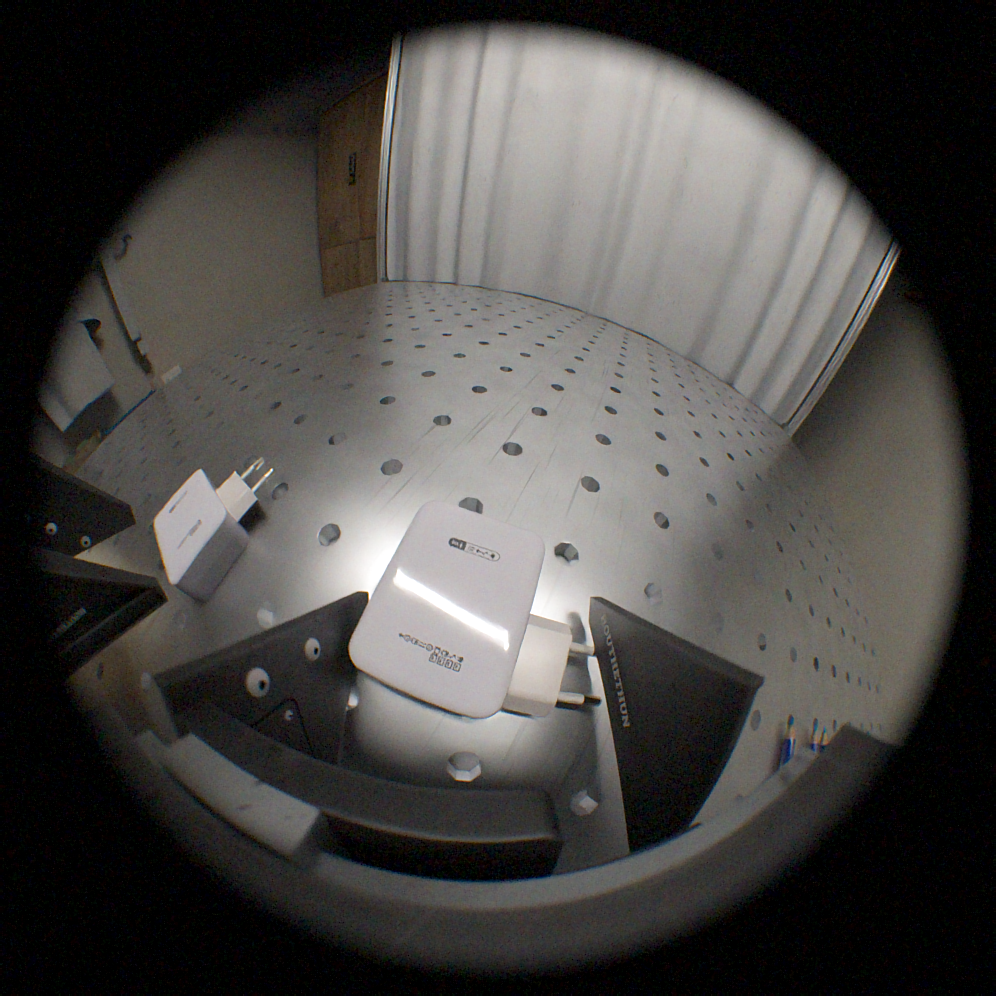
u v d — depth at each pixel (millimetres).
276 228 535
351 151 334
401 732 66
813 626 96
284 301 889
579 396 215
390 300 416
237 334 745
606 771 61
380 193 367
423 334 272
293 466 130
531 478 147
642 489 155
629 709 51
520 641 74
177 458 116
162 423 141
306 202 545
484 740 69
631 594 111
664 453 185
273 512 110
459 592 80
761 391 402
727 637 97
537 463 155
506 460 153
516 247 460
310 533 107
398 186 373
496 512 130
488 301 435
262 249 560
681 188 191
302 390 181
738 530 147
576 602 106
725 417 284
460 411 177
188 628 59
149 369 361
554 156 241
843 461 396
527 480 145
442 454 149
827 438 492
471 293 486
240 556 91
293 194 451
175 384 203
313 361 218
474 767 68
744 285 272
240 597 79
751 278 249
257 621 76
